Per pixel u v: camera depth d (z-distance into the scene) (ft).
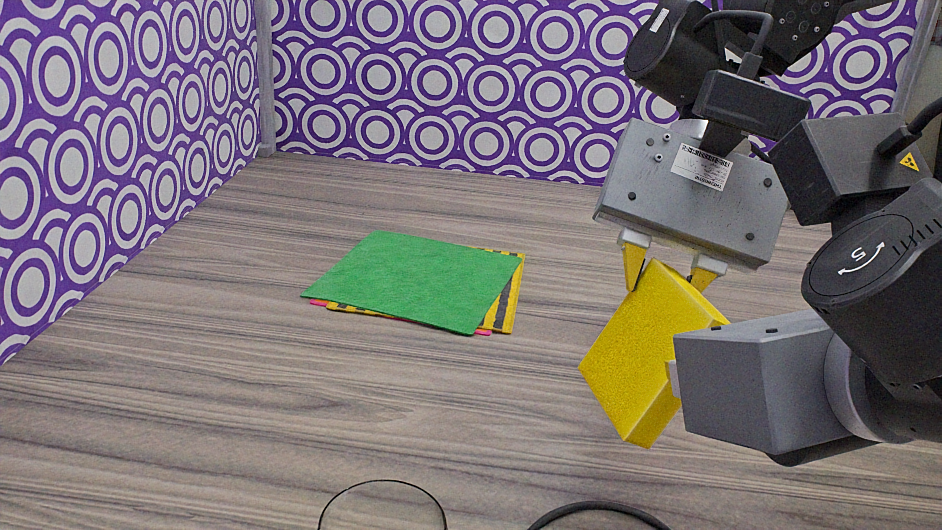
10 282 2.449
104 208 2.932
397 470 2.151
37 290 2.589
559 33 4.087
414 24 4.153
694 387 1.448
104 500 1.968
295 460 2.157
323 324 2.825
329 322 2.841
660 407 1.880
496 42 4.144
